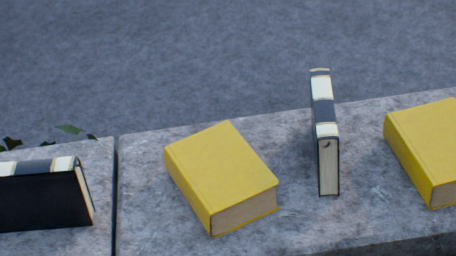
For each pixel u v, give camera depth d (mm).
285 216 1355
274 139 1529
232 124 1581
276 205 1374
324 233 1313
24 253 1346
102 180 1487
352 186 1398
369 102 1596
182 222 1369
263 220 1352
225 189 1332
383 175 1413
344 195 1382
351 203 1364
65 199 1336
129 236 1353
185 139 1455
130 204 1420
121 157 1539
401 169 1421
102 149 1561
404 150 1391
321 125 1318
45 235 1378
